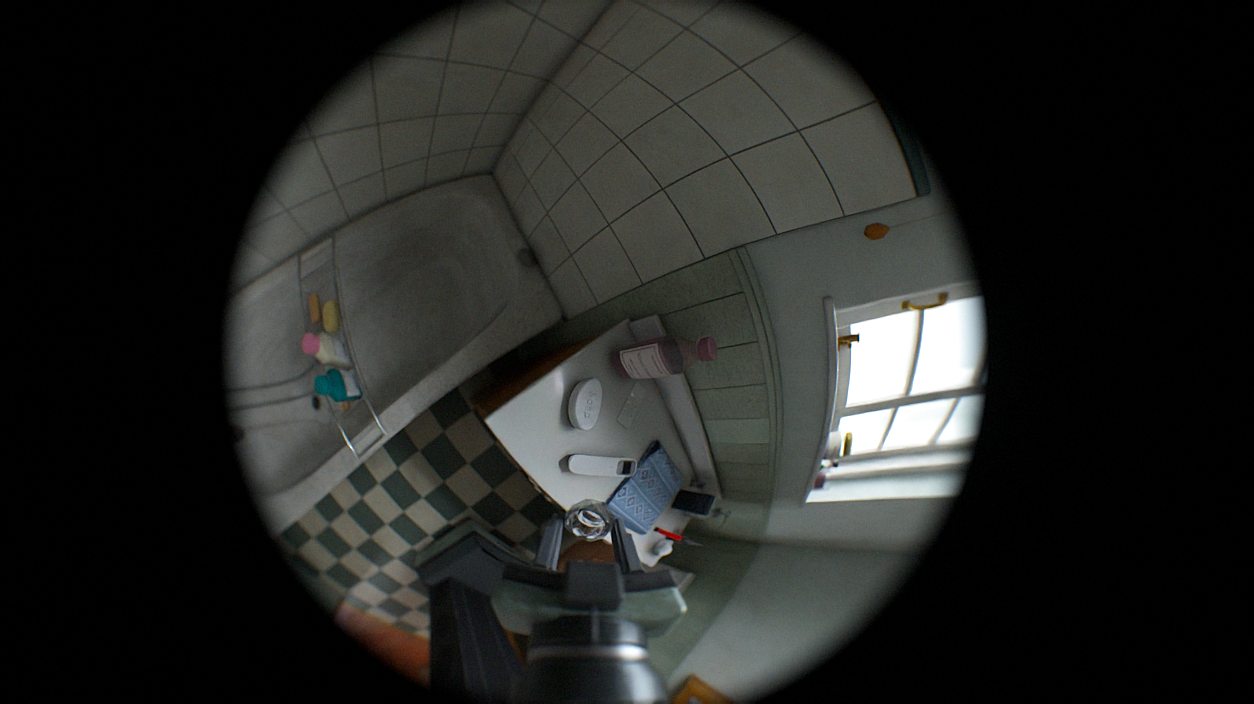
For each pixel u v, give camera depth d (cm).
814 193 12.4
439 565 36.4
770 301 29.6
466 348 49.0
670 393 51.6
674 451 55.3
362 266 34.4
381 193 22.3
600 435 41.6
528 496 100.2
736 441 47.4
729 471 53.8
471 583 39.6
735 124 13.2
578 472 34.8
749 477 48.8
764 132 11.2
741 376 39.4
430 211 44.6
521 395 33.6
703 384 47.3
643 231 38.6
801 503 34.6
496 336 54.5
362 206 19.3
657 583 7.2
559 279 62.1
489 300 78.7
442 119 15.8
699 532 94.8
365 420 43.0
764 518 49.5
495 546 63.4
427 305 71.5
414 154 20.3
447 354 76.5
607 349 45.7
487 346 52.7
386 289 56.0
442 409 82.5
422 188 36.0
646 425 49.6
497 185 56.0
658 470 48.2
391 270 52.7
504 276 66.3
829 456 26.0
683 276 38.2
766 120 9.2
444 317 77.0
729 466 52.9
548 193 46.7
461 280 81.4
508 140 40.5
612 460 37.9
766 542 57.2
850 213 9.1
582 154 34.1
